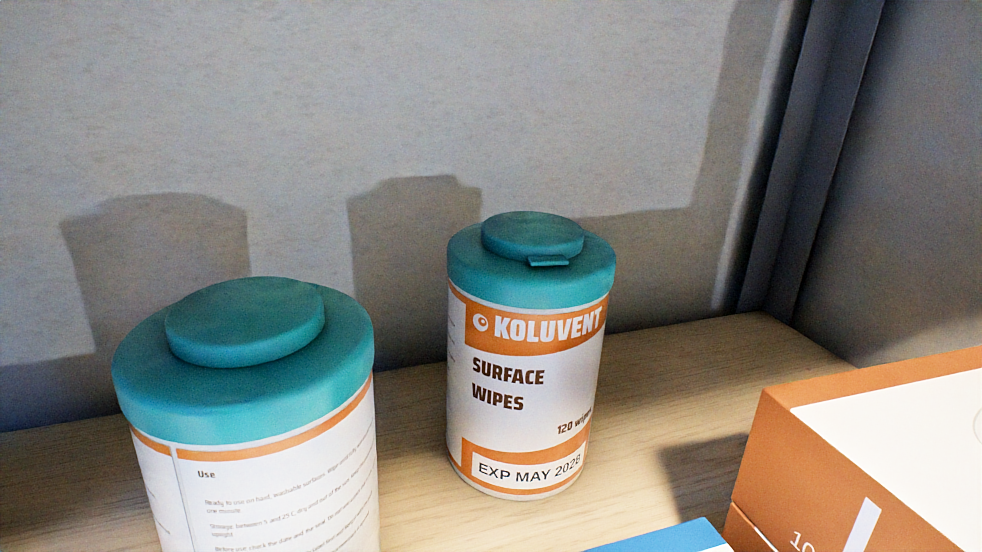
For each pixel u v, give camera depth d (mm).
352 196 439
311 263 450
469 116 445
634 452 407
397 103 423
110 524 335
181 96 375
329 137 416
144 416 200
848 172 536
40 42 339
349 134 420
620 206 527
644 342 547
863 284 533
